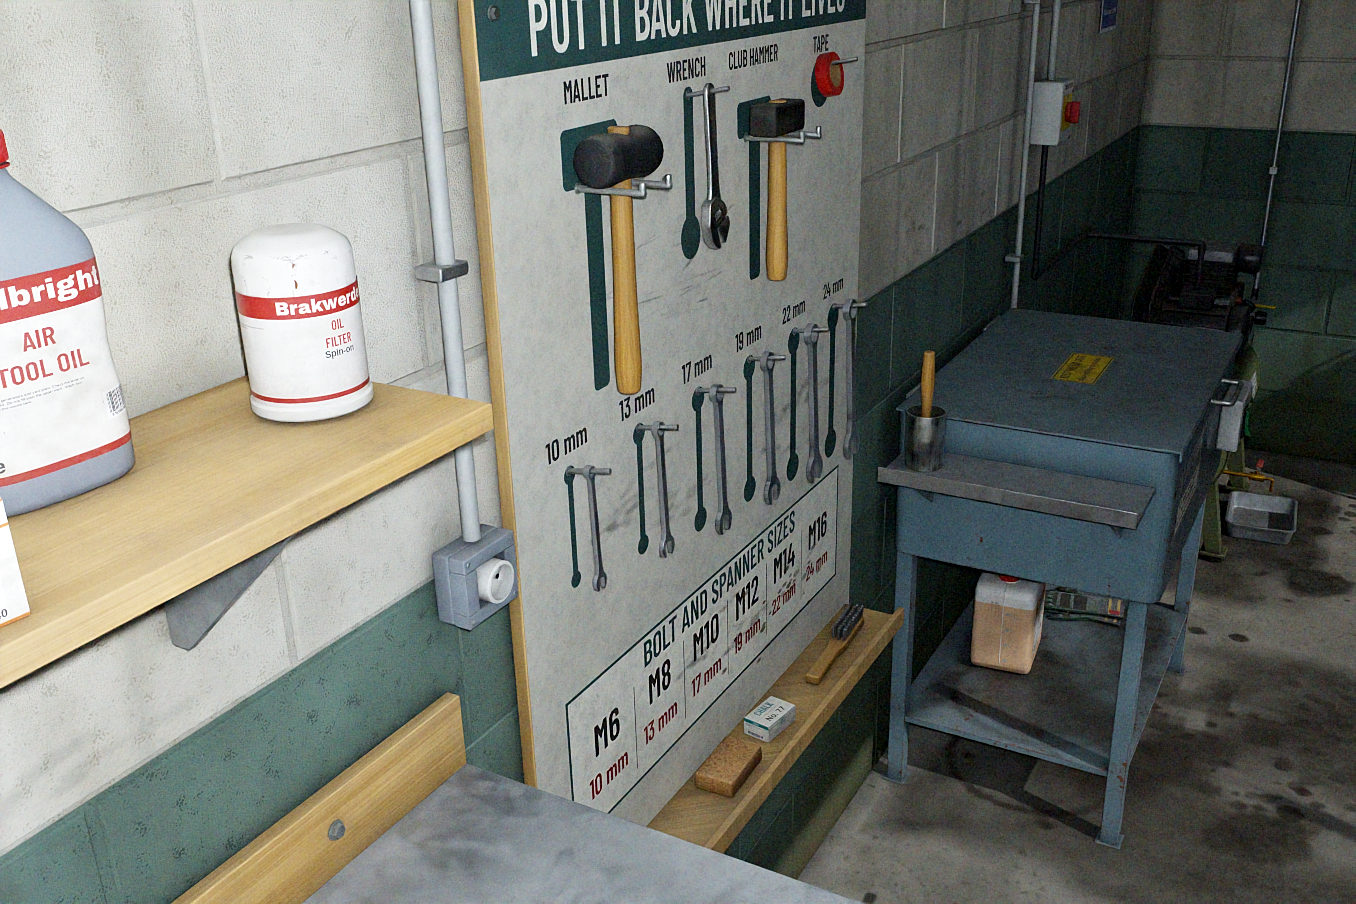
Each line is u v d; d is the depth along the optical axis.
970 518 2.497
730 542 1.937
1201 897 2.454
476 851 1.281
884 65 2.225
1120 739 2.510
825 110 1.981
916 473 2.332
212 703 1.105
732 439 1.883
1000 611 2.838
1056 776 2.818
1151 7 4.209
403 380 1.259
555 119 1.364
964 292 2.878
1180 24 4.209
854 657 2.262
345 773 1.259
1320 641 3.324
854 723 2.694
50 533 0.783
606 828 1.310
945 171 2.617
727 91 1.691
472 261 1.317
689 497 1.791
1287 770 2.819
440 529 1.344
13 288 0.770
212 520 0.795
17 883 0.964
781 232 1.802
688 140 1.622
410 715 1.352
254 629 1.134
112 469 0.850
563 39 1.353
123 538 0.774
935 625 3.130
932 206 2.581
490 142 1.274
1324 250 4.225
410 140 1.209
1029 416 2.429
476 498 1.331
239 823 1.157
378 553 1.263
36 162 0.881
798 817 2.482
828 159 2.022
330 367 0.942
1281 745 2.903
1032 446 2.382
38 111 0.876
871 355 2.413
